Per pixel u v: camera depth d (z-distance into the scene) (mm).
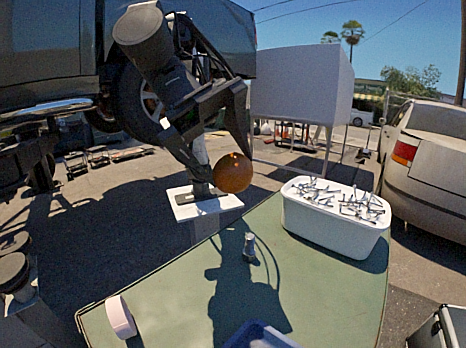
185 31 220
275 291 325
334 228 387
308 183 536
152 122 1241
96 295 971
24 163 467
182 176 2877
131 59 173
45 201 2057
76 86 827
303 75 2018
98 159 3517
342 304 281
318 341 227
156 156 3981
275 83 2296
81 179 2804
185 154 222
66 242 1388
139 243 1477
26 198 2109
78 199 2148
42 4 484
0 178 356
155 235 1586
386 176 1481
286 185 508
